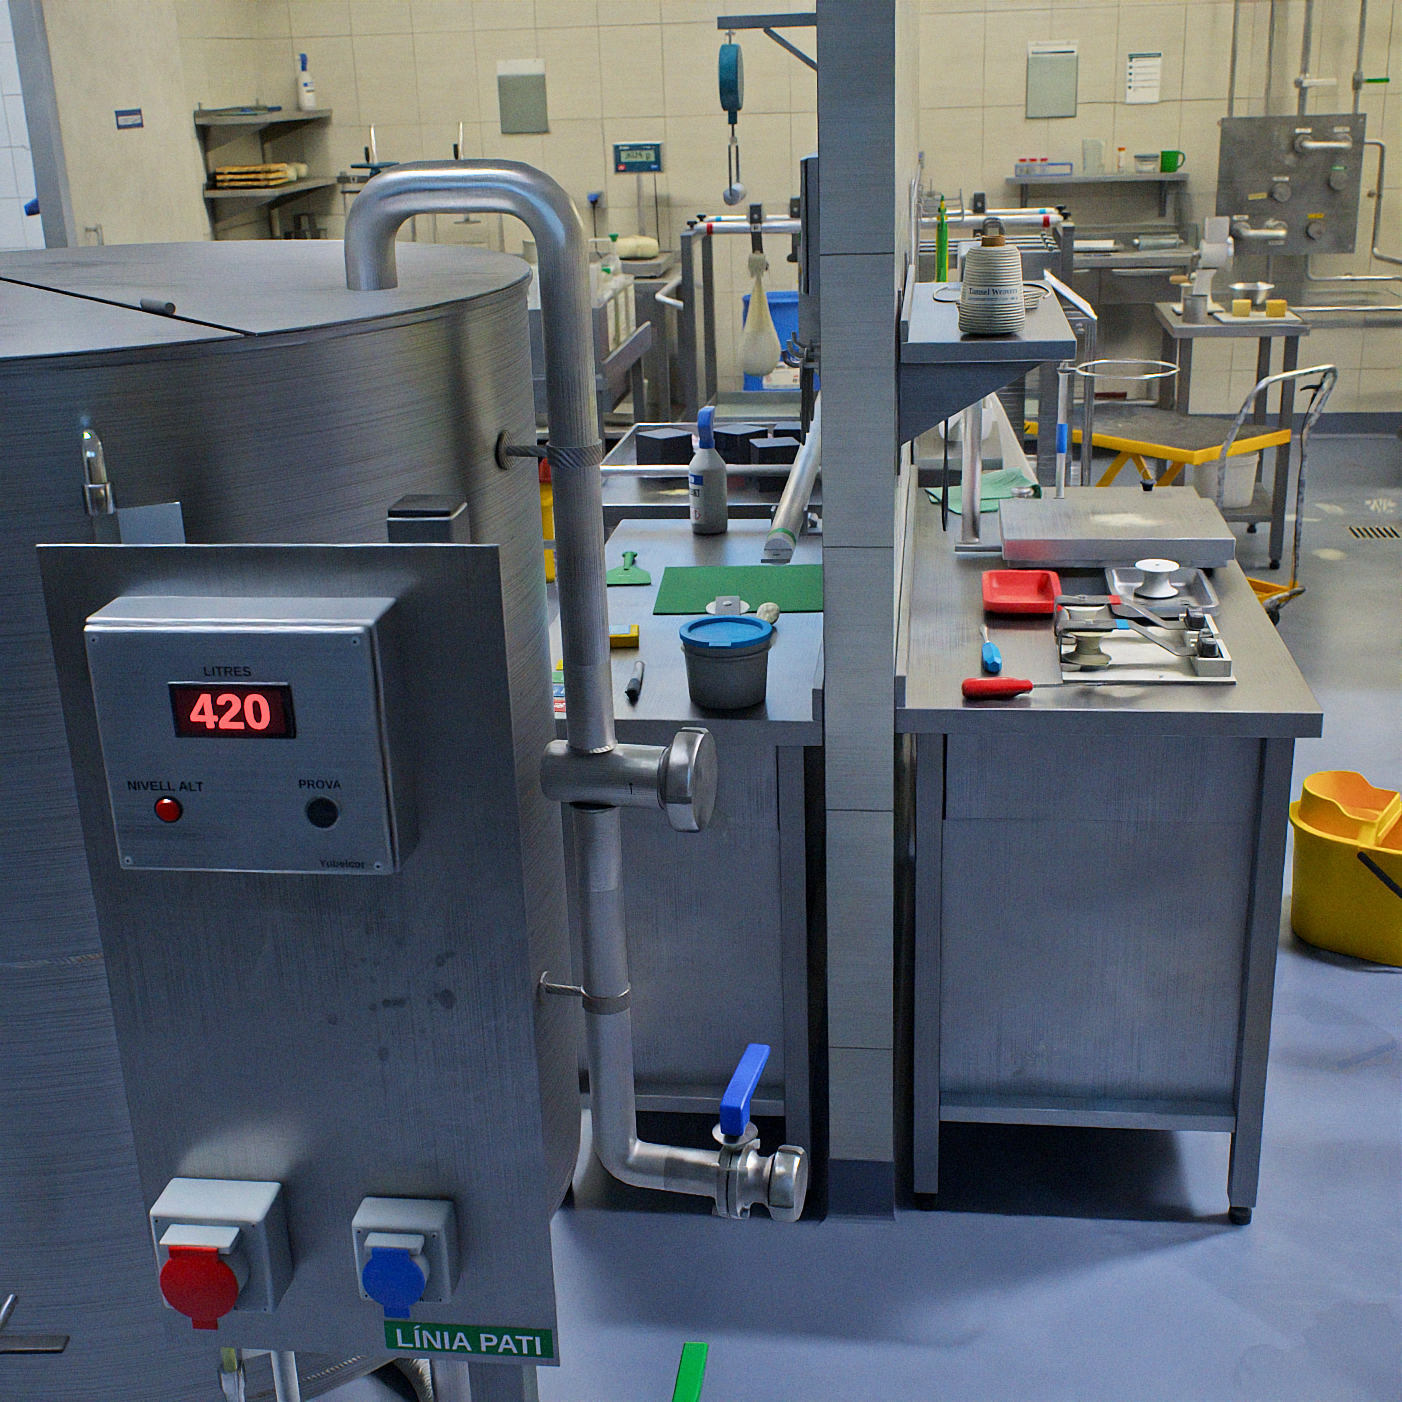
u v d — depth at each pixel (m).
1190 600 3.022
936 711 2.577
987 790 2.683
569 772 1.902
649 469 3.841
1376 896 3.580
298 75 8.388
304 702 1.298
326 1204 1.534
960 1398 2.498
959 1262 2.778
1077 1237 2.827
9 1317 1.716
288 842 1.339
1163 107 7.975
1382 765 4.607
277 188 7.724
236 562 1.343
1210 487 6.350
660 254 8.176
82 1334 1.755
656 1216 2.914
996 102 8.053
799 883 2.724
